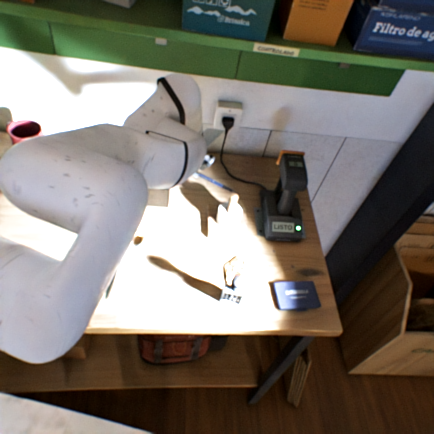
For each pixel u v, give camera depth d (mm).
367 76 1078
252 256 1035
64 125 1168
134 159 493
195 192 1139
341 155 1321
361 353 1645
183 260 992
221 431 1549
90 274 341
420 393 1779
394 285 1443
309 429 1608
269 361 1744
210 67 1030
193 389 1622
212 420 1566
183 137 604
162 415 1548
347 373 1774
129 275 942
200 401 1599
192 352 1350
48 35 950
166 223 1054
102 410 1526
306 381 1720
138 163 503
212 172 1201
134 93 1091
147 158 513
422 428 1691
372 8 691
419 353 1566
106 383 1392
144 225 1038
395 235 1357
